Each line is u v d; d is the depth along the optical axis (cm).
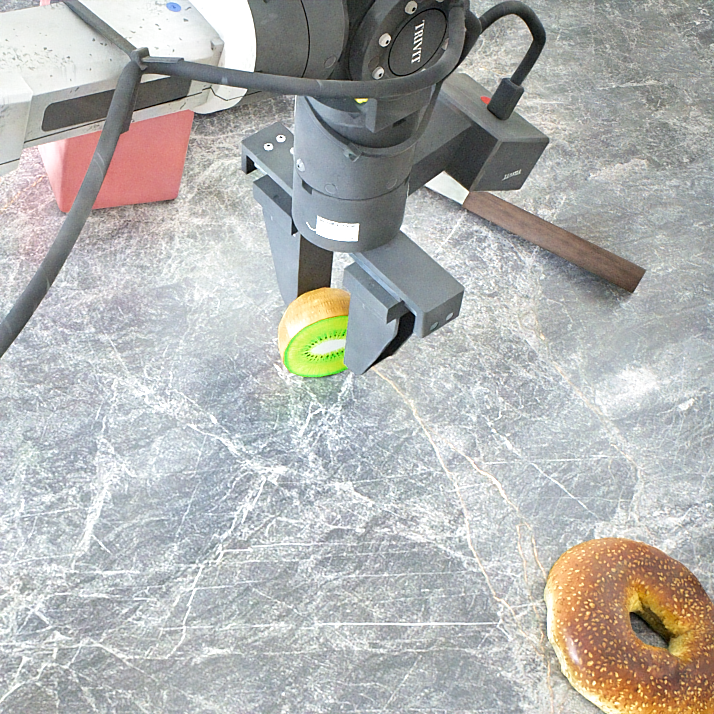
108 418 72.4
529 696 66.1
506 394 77.0
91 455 70.9
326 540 69.8
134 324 76.3
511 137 65.2
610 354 79.8
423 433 74.6
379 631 67.1
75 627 65.0
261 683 64.6
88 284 77.6
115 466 70.7
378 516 71.0
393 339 71.8
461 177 66.5
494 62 94.1
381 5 52.8
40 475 69.7
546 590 68.6
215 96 51.5
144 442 71.8
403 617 67.7
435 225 84.1
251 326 77.4
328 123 59.0
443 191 85.2
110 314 76.5
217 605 66.7
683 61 97.1
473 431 75.1
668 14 100.1
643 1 100.6
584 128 91.3
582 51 96.2
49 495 69.1
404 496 72.0
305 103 59.3
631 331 81.1
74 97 47.3
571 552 68.6
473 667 66.6
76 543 67.7
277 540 69.4
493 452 74.5
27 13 48.0
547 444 75.3
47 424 71.6
